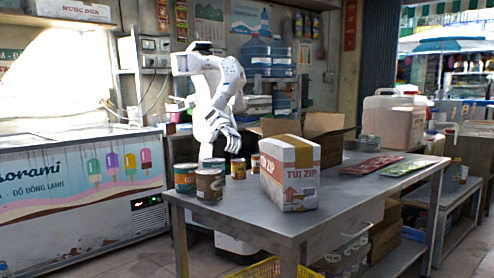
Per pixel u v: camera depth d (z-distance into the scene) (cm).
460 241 216.2
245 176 130.6
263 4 333.8
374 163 147.9
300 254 90.8
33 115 214.7
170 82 278.4
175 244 121.1
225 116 162.5
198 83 199.4
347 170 135.6
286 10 348.5
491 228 234.3
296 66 384.7
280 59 322.5
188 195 112.6
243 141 347.3
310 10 381.3
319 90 423.0
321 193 112.7
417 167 138.7
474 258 195.5
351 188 117.4
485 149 227.7
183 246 121.0
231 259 189.8
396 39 395.3
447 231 212.1
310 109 416.9
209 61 172.1
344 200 105.7
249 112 273.4
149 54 231.5
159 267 190.9
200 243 218.6
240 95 221.2
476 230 231.6
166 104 255.5
